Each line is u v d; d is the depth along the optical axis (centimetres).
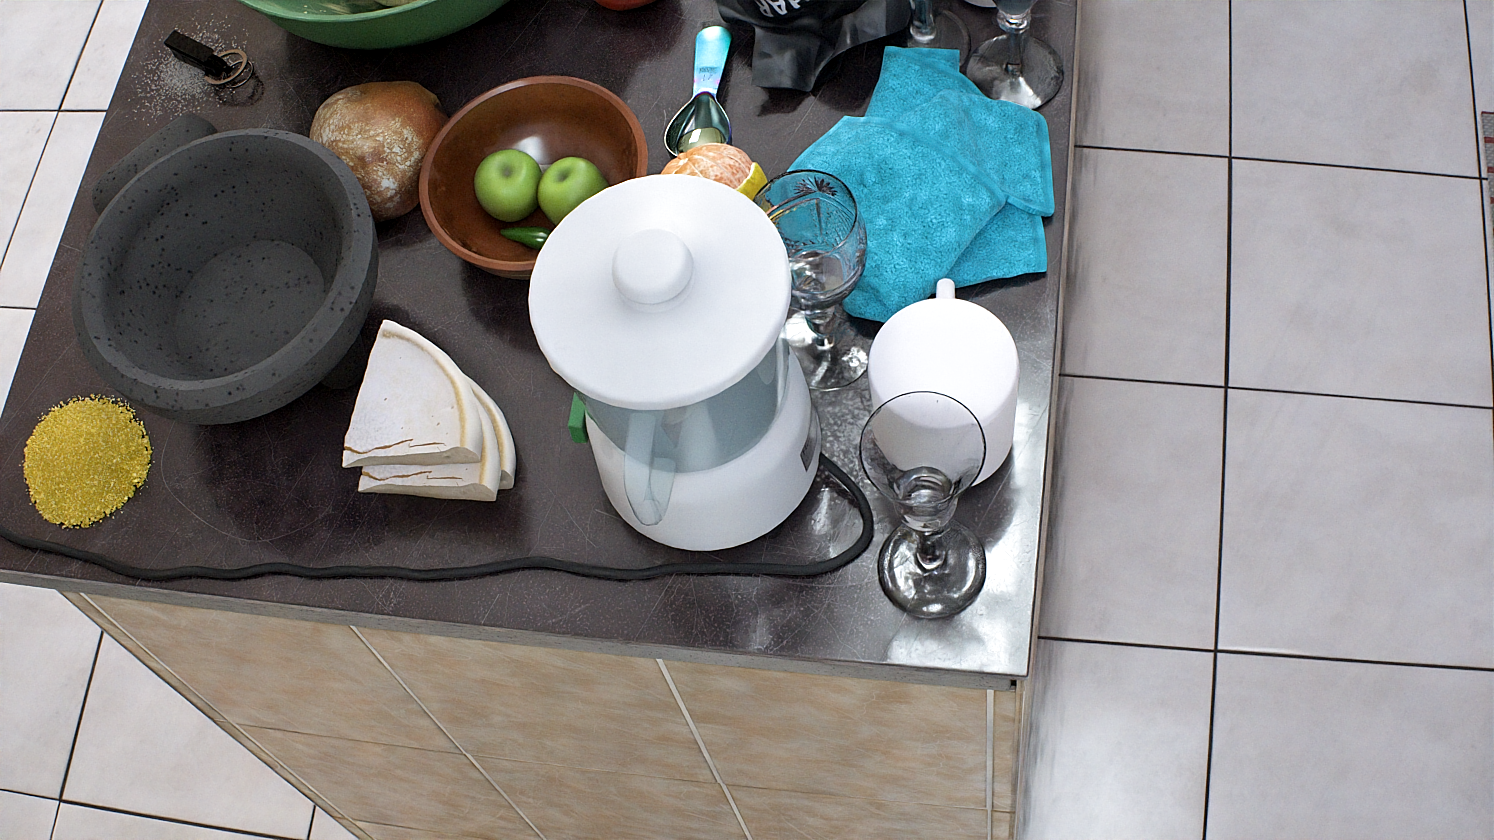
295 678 128.1
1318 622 192.1
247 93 130.3
